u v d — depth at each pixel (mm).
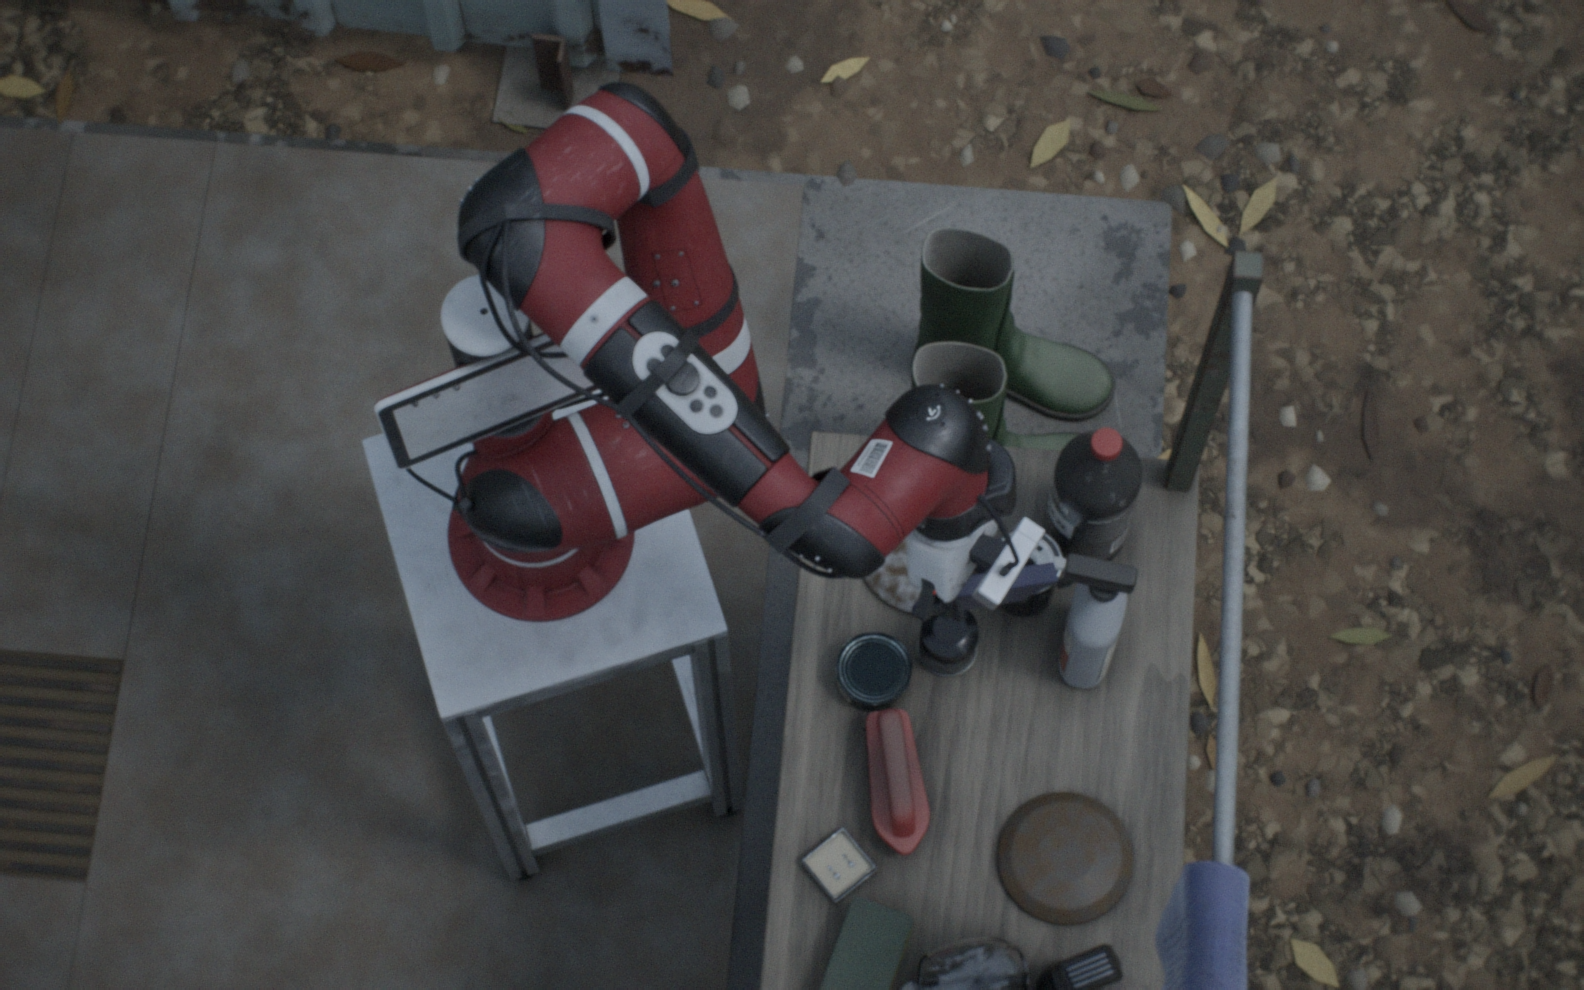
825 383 4201
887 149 4340
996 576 2740
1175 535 3286
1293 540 4113
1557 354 4214
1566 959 3895
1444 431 4172
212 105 4374
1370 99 4366
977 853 3155
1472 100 4364
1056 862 3124
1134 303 4244
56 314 4243
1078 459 3066
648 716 4019
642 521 2909
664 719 4017
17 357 4219
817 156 4336
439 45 4320
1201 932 2570
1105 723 3207
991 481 2671
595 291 2546
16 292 4257
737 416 2542
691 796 3835
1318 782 3980
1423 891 3930
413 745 4006
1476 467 4151
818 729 3207
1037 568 2904
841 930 3081
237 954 3902
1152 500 3301
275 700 4030
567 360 2785
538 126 4349
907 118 4358
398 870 3942
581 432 2882
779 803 3177
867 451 2572
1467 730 4011
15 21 4429
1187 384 4200
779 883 3145
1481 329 4229
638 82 4383
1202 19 4417
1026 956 3114
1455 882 3934
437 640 3204
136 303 4249
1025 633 3245
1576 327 4229
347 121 4363
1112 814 3159
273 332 4231
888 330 4230
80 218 4299
